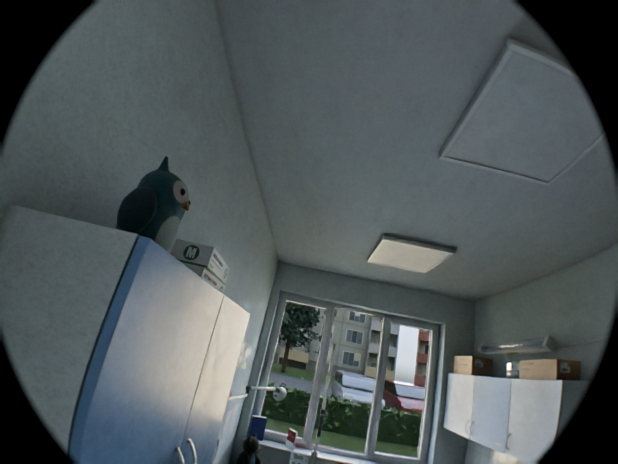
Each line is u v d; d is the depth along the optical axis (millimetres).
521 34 730
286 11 865
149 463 439
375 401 3134
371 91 1095
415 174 1503
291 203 2097
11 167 375
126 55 574
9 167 371
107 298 330
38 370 292
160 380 452
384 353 3316
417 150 1337
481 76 915
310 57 1012
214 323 684
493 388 2227
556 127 957
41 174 444
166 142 818
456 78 951
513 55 774
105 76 534
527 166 1189
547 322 2151
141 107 674
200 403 676
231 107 1230
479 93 945
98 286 336
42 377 290
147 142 732
